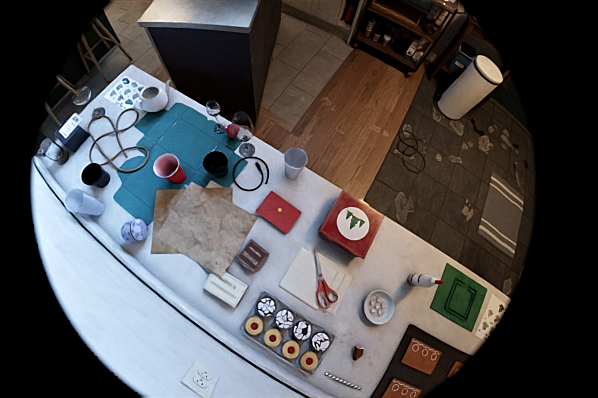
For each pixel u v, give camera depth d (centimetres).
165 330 53.5
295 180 92.0
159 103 93.5
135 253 78.5
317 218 87.4
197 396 37.2
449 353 72.3
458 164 188.6
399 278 81.7
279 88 201.6
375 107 201.9
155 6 104.7
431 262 84.3
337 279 80.4
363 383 68.9
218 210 85.7
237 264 80.0
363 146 187.2
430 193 177.3
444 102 198.4
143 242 80.0
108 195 84.7
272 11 158.6
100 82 194.3
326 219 80.8
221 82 139.6
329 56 219.7
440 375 69.3
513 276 157.3
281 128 187.8
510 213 176.1
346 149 185.2
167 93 98.5
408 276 82.1
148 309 57.5
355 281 80.5
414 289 80.6
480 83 158.7
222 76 134.4
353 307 77.5
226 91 147.3
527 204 181.2
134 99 100.3
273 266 80.6
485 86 157.7
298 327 72.2
